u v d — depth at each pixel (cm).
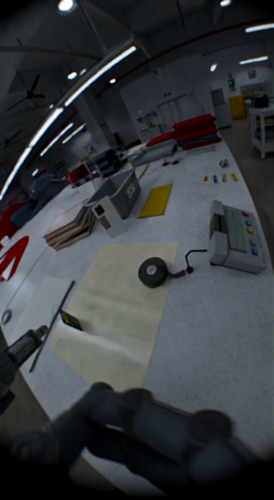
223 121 421.0
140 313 33.8
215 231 28.4
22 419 69.9
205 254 38.0
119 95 613.3
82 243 70.9
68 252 71.0
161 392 19.9
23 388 96.3
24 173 950.8
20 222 214.5
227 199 48.9
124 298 38.7
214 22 262.4
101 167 138.4
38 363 31.8
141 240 53.4
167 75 348.1
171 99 402.2
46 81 324.6
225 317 25.2
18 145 676.4
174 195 65.6
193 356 22.7
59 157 1035.9
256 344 19.1
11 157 834.2
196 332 25.8
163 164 101.0
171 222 53.3
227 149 80.4
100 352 29.8
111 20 183.0
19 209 213.3
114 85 577.7
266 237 118.1
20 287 69.5
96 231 73.0
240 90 432.8
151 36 374.2
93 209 52.2
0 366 9.5
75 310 42.3
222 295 28.6
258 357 17.5
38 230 135.4
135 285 40.5
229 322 24.2
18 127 459.3
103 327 34.6
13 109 399.1
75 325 34.7
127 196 67.4
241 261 24.5
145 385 21.8
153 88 391.4
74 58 341.0
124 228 63.0
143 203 72.4
